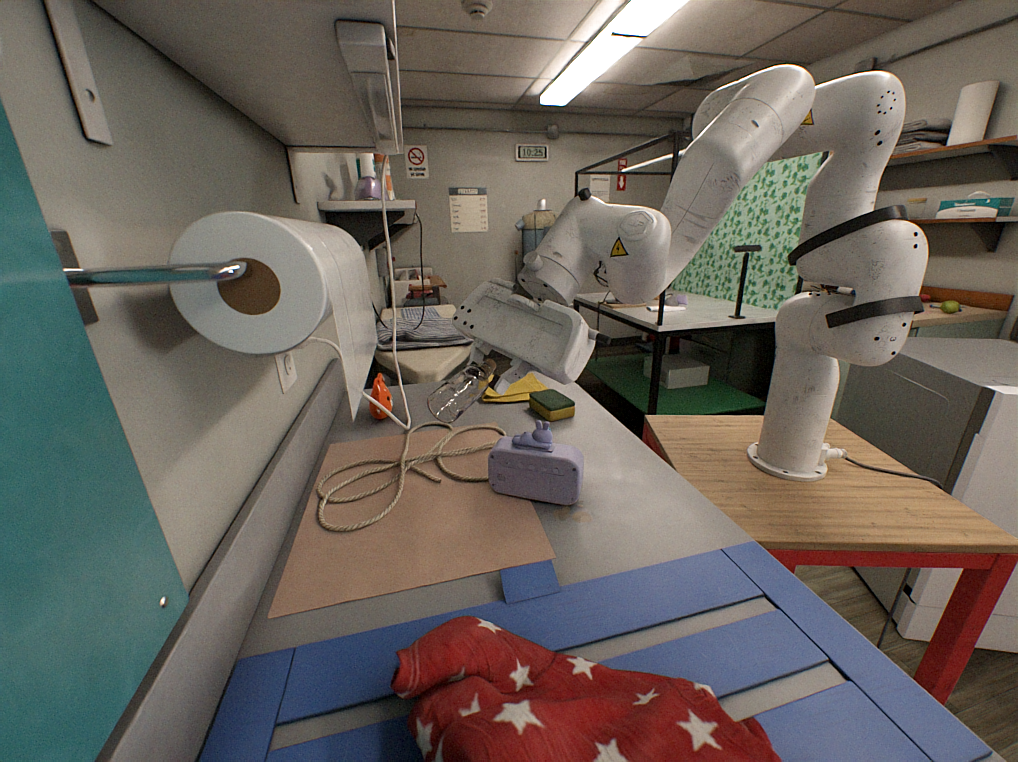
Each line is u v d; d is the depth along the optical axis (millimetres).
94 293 269
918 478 677
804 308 626
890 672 336
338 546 500
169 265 253
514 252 3819
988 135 1922
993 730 1022
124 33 324
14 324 197
